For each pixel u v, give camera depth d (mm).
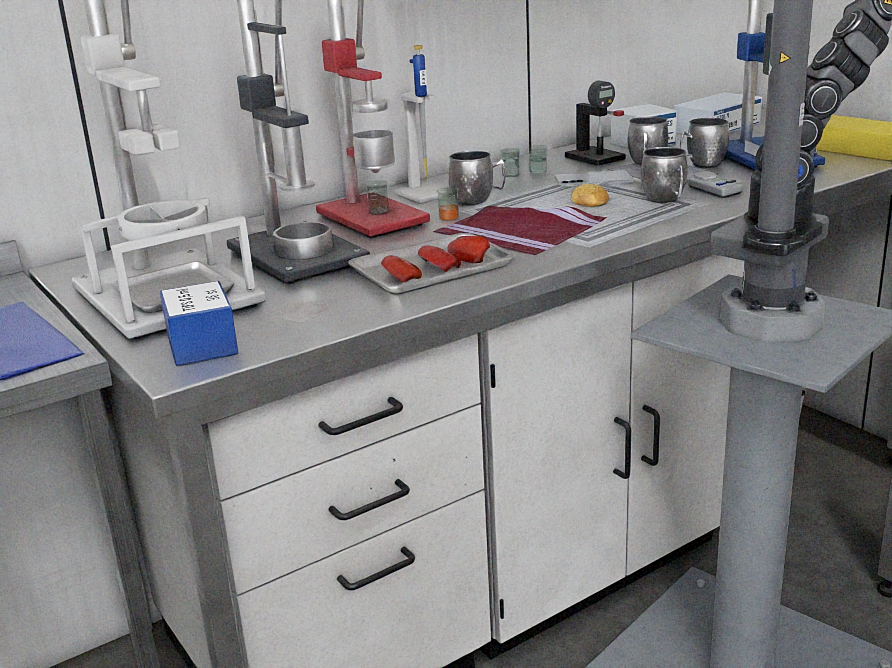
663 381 2062
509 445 1857
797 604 2203
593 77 2517
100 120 1856
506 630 2014
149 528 2012
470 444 1799
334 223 2014
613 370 1961
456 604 1906
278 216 1873
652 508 2173
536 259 1756
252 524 1577
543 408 1880
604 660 2056
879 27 1518
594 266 1743
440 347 1689
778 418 1688
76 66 1803
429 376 1695
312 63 2066
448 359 1708
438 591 1867
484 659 2096
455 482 1806
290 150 1709
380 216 1960
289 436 1567
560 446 1940
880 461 2719
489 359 1763
